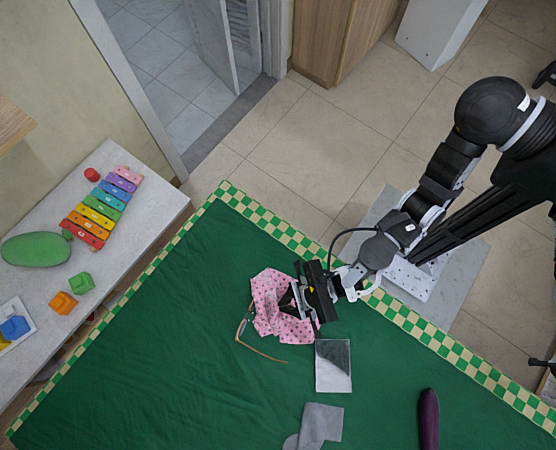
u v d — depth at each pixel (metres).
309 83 2.011
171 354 0.874
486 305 1.603
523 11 2.208
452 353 0.877
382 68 2.049
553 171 0.509
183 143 1.879
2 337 0.930
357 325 0.898
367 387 0.850
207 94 1.985
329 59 1.782
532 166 0.525
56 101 0.949
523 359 1.526
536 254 1.683
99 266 1.030
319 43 1.737
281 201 1.770
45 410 0.830
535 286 1.632
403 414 0.831
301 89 1.997
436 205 0.661
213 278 0.937
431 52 1.946
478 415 0.830
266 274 0.940
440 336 0.890
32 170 1.016
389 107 1.959
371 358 0.872
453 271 1.177
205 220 0.991
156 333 0.890
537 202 0.614
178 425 0.822
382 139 1.890
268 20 1.653
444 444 0.810
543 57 2.084
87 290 0.996
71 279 0.977
